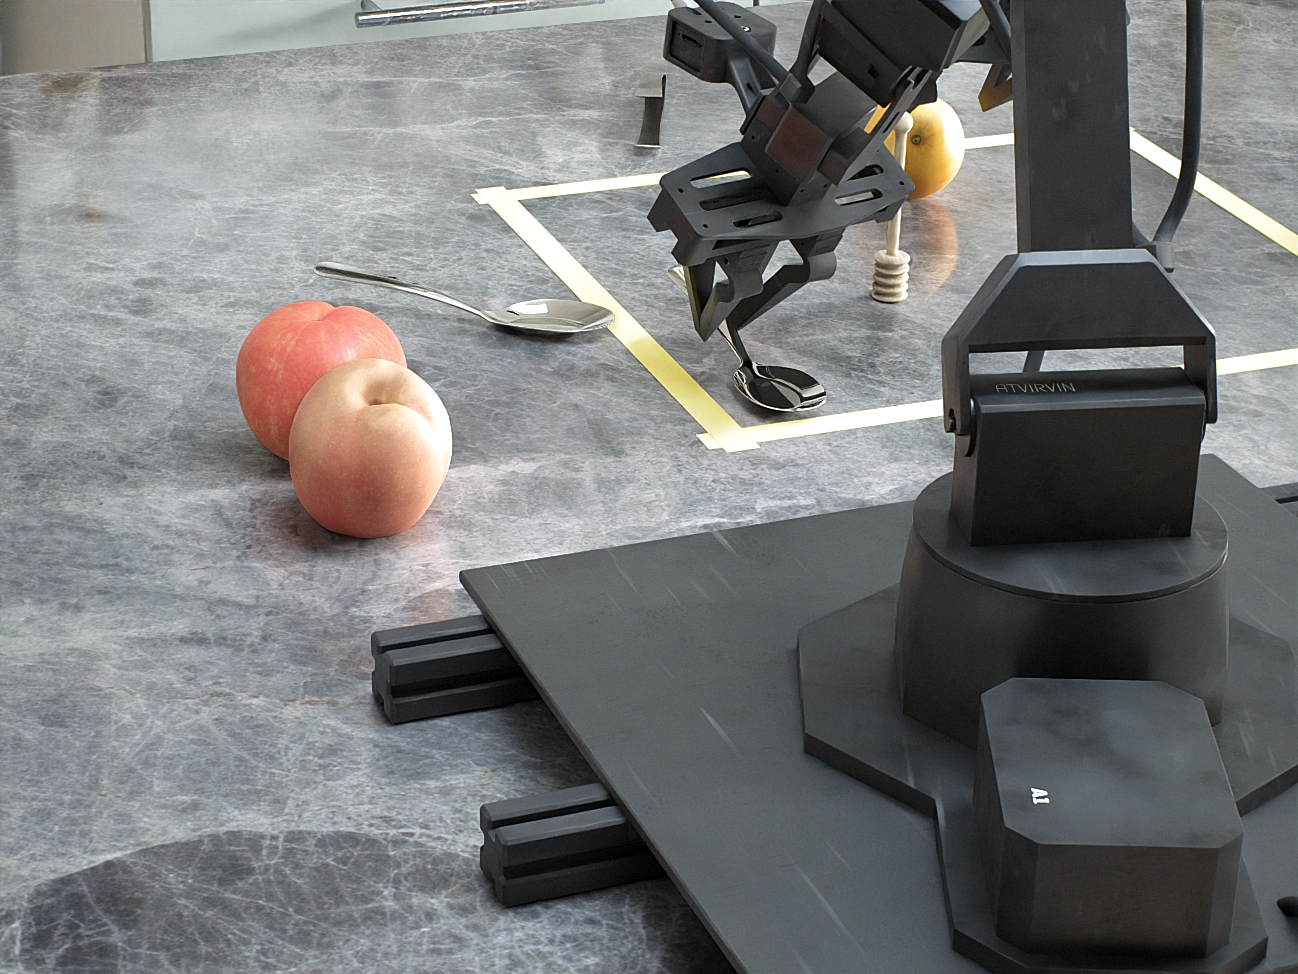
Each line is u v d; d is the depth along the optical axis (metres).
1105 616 1.108
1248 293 1.701
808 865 1.085
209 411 1.522
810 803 1.123
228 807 1.179
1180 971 1.014
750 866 1.083
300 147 1.891
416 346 1.604
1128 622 1.110
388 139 1.909
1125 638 1.112
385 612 1.330
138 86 1.995
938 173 1.796
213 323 1.627
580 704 1.187
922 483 1.463
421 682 1.242
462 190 1.826
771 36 1.545
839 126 1.469
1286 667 1.209
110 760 1.210
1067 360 1.607
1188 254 1.755
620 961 1.090
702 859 1.087
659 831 1.103
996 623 1.118
